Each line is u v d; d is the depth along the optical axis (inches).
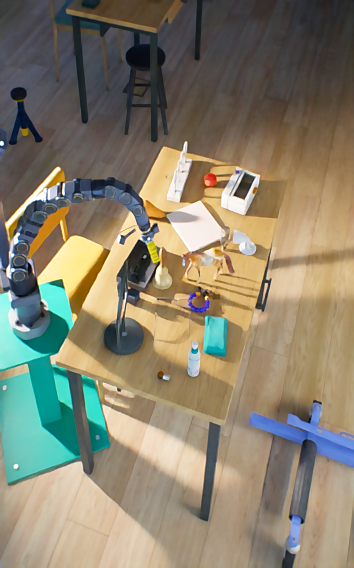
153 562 92.10
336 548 94.27
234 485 100.41
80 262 106.15
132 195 73.27
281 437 106.37
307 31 205.58
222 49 195.68
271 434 106.68
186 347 81.02
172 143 161.91
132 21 141.35
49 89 177.06
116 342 80.41
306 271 132.69
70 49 192.61
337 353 118.58
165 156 108.32
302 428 100.52
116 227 139.95
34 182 149.45
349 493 100.16
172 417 108.18
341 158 159.73
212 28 204.92
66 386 111.04
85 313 84.29
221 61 190.71
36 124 165.45
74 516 96.28
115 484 99.88
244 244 93.52
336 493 100.10
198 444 104.95
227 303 86.30
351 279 131.54
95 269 105.17
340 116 172.60
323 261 134.84
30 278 83.45
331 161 158.76
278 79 184.69
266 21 209.41
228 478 101.16
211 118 170.10
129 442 104.81
